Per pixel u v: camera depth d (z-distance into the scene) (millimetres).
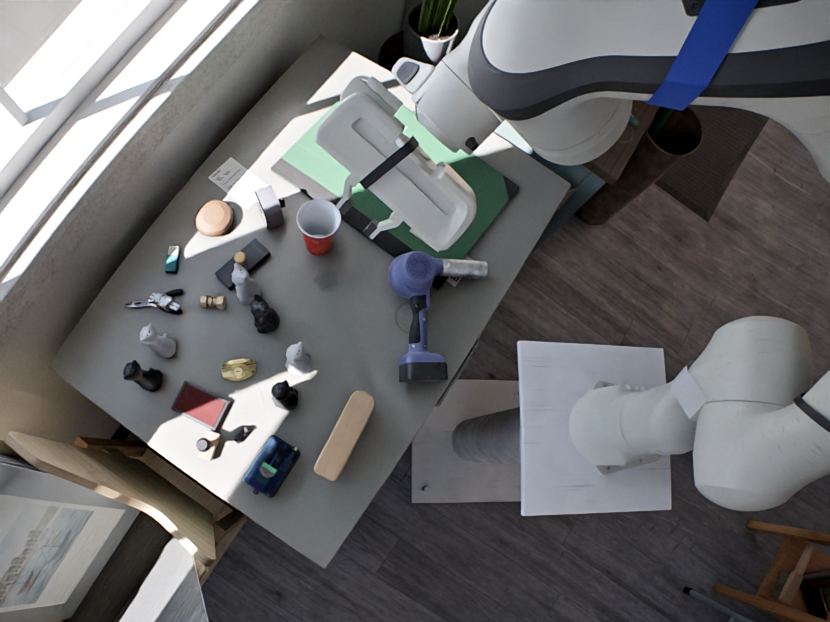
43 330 876
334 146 463
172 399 866
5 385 862
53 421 1110
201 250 896
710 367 522
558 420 839
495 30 269
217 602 1561
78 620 1066
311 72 943
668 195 1749
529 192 922
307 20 968
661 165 1300
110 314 881
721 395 497
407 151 436
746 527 1614
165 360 873
